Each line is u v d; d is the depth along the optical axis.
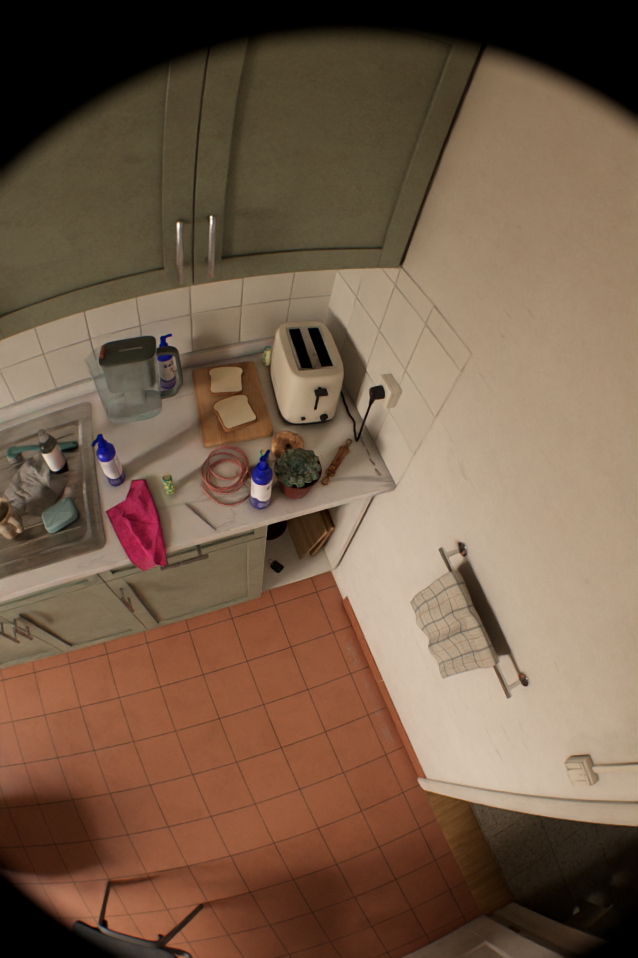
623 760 0.645
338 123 0.532
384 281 0.998
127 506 1.056
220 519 1.104
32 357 0.969
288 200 0.664
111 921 1.076
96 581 1.101
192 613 1.685
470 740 1.223
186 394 1.256
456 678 1.220
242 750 1.638
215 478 1.152
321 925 1.302
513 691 0.967
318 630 1.945
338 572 1.987
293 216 0.703
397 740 1.785
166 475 1.057
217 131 0.471
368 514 1.506
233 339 1.302
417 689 1.507
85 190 0.463
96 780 1.412
